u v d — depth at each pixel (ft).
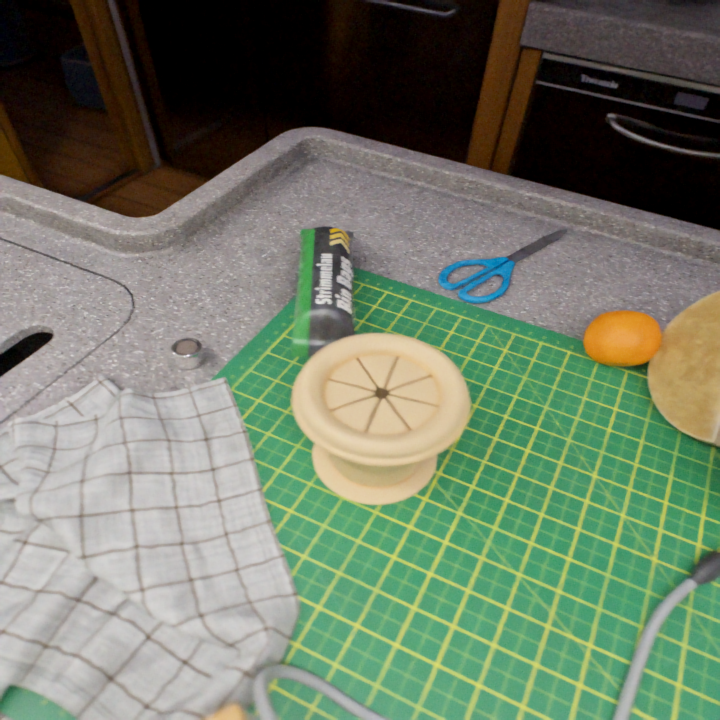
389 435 1.076
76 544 1.092
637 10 4.168
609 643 1.118
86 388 1.466
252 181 2.122
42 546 1.144
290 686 1.035
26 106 7.542
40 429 1.354
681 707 1.048
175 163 6.658
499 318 1.755
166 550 1.154
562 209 2.108
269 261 1.896
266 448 1.382
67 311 1.682
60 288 1.749
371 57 4.723
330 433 1.063
